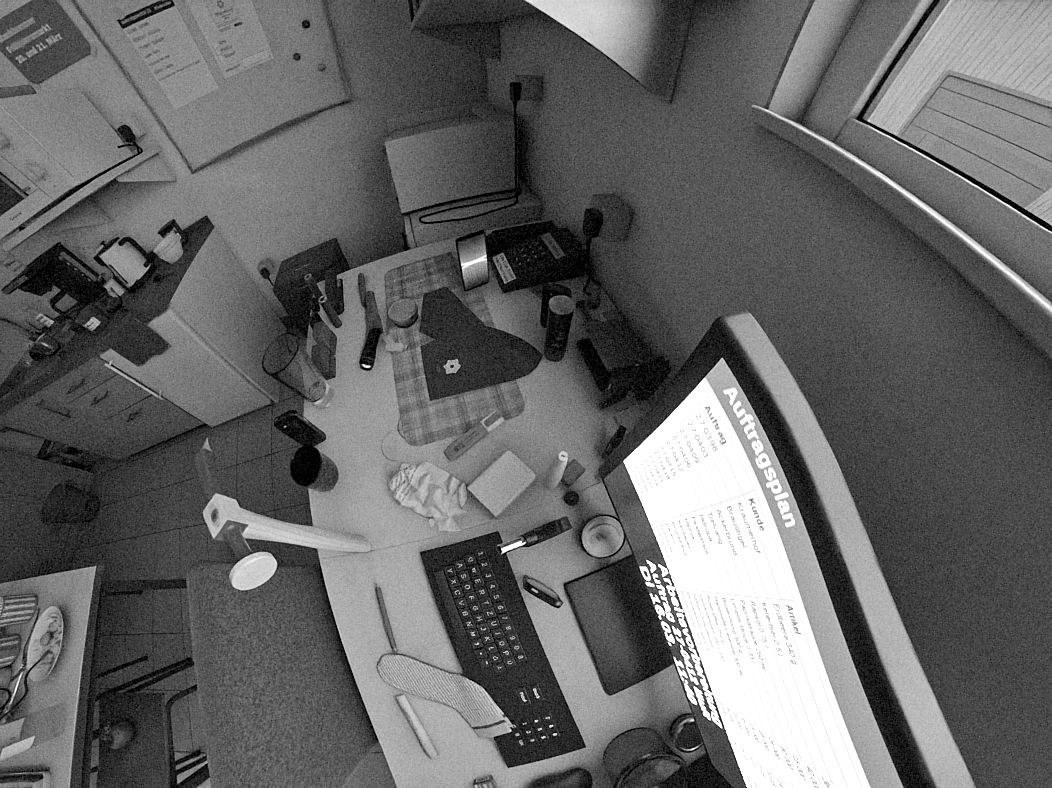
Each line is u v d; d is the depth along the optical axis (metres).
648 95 0.331
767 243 0.279
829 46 0.118
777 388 0.126
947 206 0.103
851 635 0.067
